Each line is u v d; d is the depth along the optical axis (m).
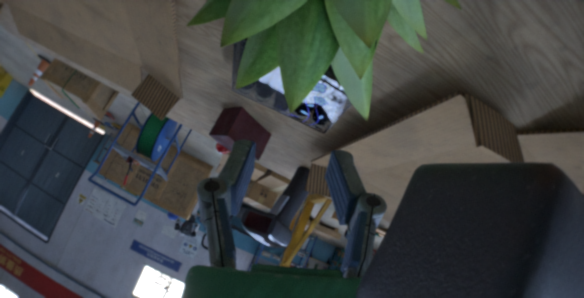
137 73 0.429
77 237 6.533
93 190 6.928
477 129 0.167
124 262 6.777
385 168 0.391
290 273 0.089
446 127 0.236
